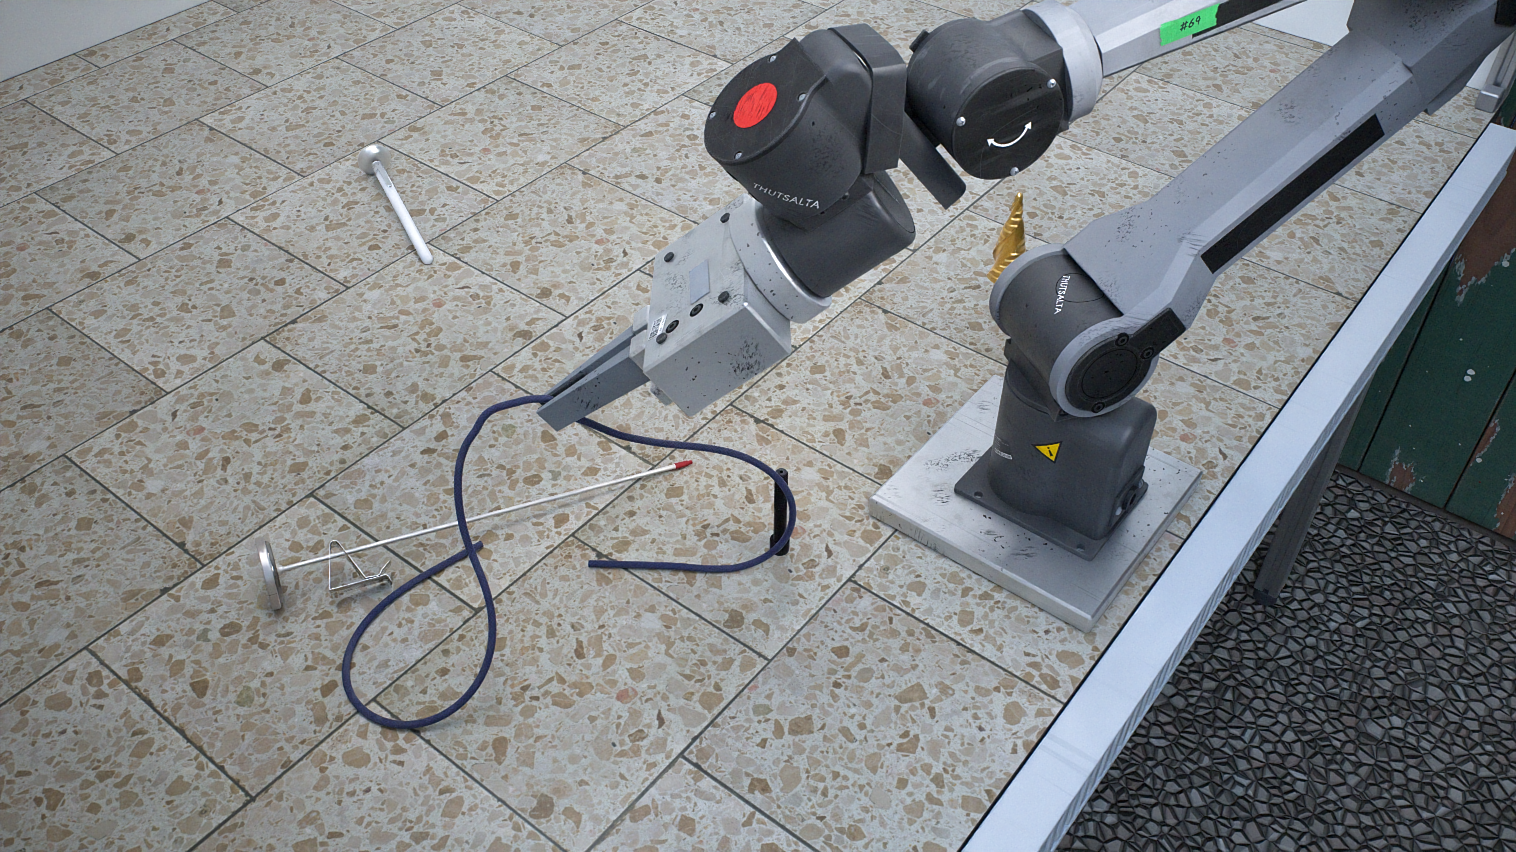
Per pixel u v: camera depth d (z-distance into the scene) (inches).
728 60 49.41
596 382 26.27
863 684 28.14
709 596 29.92
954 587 30.19
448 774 26.39
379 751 26.77
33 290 38.27
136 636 28.90
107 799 25.89
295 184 42.67
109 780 26.21
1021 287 28.56
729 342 23.71
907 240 23.93
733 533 31.38
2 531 31.18
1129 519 31.04
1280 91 27.14
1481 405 66.07
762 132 21.78
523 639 28.94
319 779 26.27
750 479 32.75
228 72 48.30
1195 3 23.07
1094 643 29.02
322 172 43.23
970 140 22.79
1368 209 42.22
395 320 37.39
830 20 52.03
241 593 29.84
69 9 48.42
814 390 35.30
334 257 39.66
